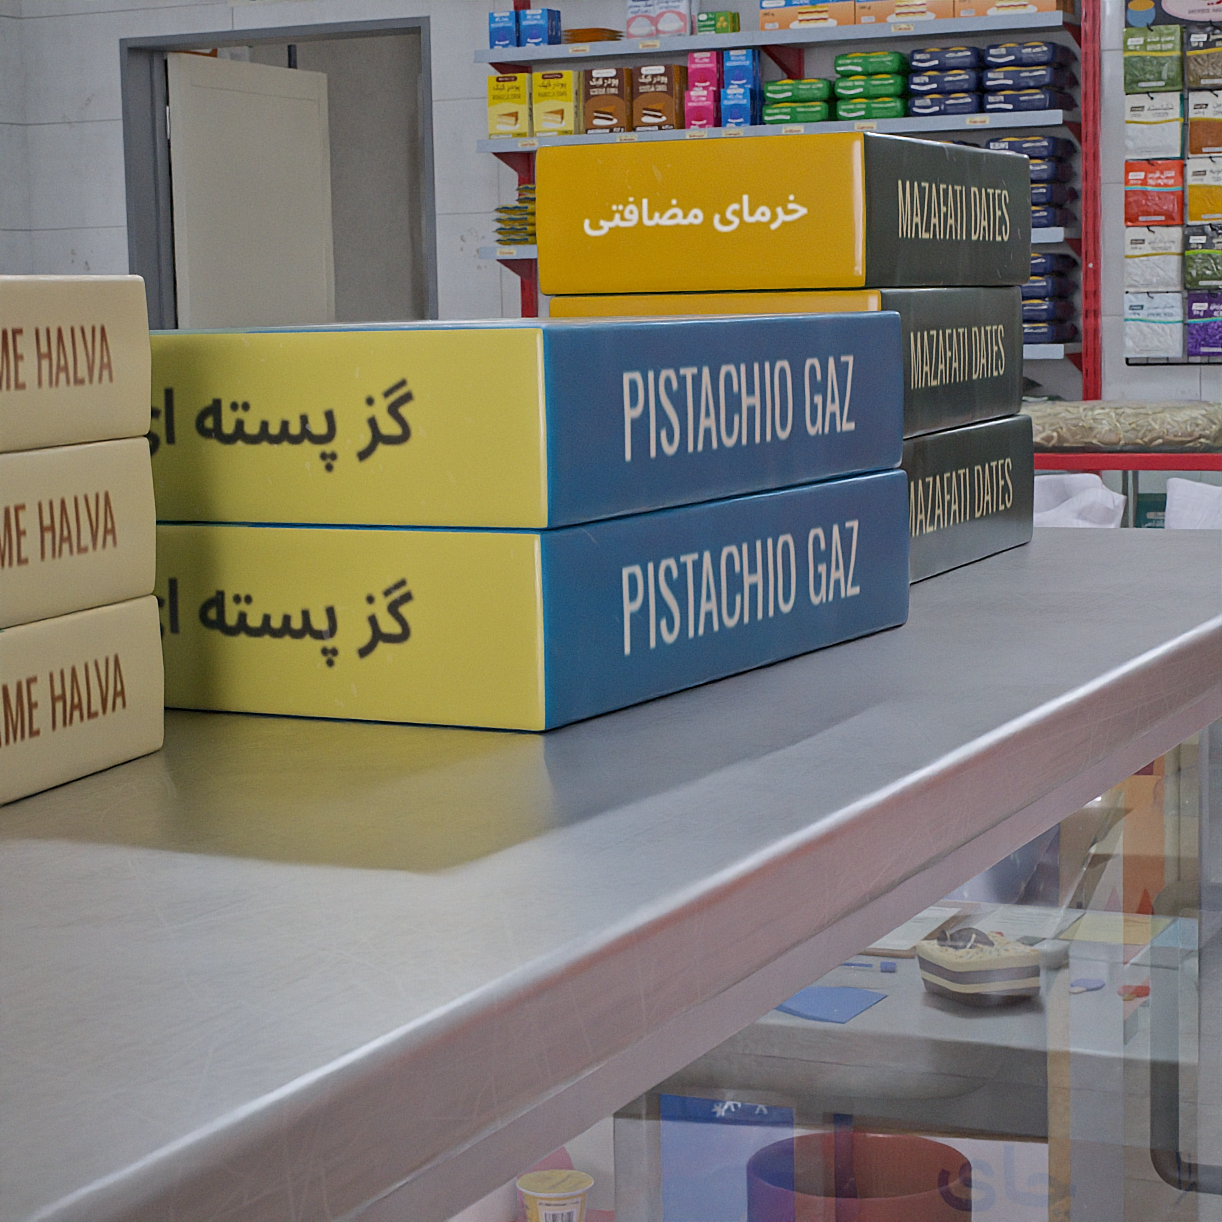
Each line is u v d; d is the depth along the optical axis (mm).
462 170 8223
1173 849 2902
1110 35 7023
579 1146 2769
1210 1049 974
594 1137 2761
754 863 443
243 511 602
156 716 558
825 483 693
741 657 652
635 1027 400
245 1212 306
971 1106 2066
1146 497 6061
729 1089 2150
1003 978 2119
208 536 607
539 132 7765
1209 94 6886
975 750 547
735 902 433
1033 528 1029
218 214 9110
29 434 508
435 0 8198
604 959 390
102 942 393
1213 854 966
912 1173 2680
